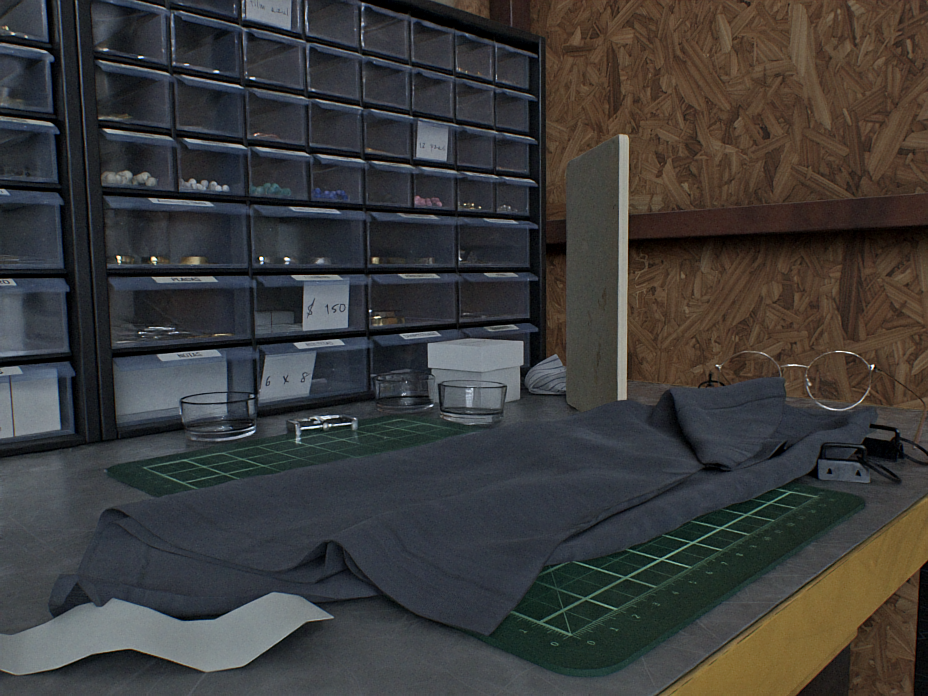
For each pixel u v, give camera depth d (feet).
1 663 0.753
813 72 2.587
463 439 1.510
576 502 1.143
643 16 3.012
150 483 1.405
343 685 0.720
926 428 1.838
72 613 0.815
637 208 3.102
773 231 2.607
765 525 1.132
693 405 1.698
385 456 1.397
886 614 2.567
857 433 1.487
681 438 1.686
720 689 0.767
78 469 1.546
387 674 0.739
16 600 0.919
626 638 0.789
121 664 0.764
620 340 1.789
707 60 2.844
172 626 0.804
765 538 1.077
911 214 2.311
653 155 3.032
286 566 0.962
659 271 3.056
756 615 0.855
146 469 1.508
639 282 3.123
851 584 1.030
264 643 0.763
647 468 1.358
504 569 0.898
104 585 0.809
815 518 1.161
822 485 1.365
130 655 0.782
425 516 0.988
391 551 0.915
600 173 1.881
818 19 2.562
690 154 2.922
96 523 1.204
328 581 0.933
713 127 2.849
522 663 0.756
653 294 3.083
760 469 1.271
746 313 2.820
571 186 2.140
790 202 2.566
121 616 0.790
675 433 1.739
